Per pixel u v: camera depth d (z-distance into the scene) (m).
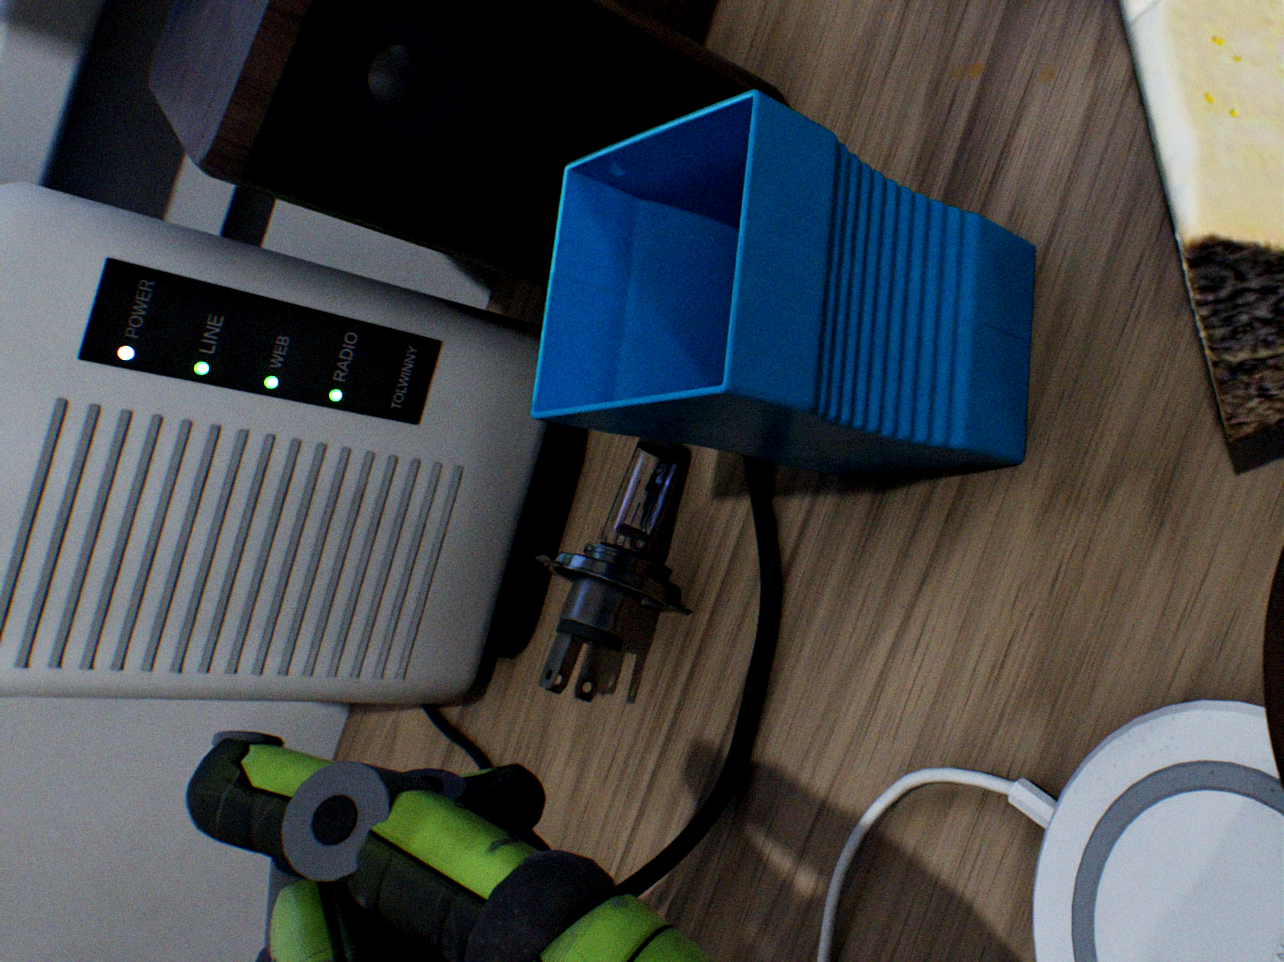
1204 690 0.257
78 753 0.479
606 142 0.347
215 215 0.444
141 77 0.416
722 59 0.374
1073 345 0.299
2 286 0.320
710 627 0.373
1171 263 0.284
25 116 0.375
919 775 0.294
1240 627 0.254
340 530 0.395
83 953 0.504
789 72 0.403
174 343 0.350
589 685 0.411
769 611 0.349
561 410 0.268
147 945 0.522
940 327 0.286
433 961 0.228
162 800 0.507
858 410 0.264
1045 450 0.298
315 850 0.171
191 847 0.522
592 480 0.435
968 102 0.341
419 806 0.173
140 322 0.343
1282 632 0.160
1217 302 0.184
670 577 0.392
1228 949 0.233
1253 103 0.183
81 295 0.332
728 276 0.315
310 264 0.384
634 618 0.376
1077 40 0.318
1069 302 0.302
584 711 0.410
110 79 0.410
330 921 0.176
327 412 0.385
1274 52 0.190
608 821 0.389
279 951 0.175
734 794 0.351
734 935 0.339
